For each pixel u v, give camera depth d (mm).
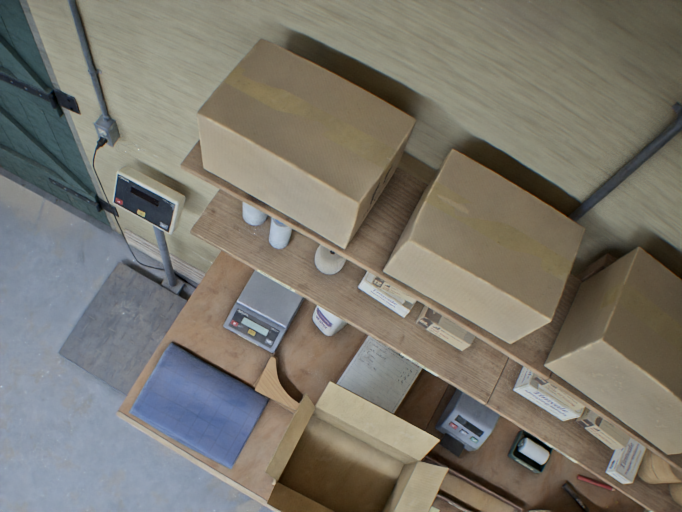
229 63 1314
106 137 1922
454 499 1938
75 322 2927
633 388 1021
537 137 1017
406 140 1078
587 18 735
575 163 1015
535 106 952
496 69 928
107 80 1659
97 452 2818
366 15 975
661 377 955
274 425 1969
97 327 2863
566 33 780
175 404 1960
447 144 1183
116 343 2853
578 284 1214
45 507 2759
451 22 889
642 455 1444
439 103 1086
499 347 1181
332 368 2011
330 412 1803
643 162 889
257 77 1049
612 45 750
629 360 958
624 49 743
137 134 1896
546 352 1182
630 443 1449
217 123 1026
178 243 2678
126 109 1772
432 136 1186
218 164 1167
